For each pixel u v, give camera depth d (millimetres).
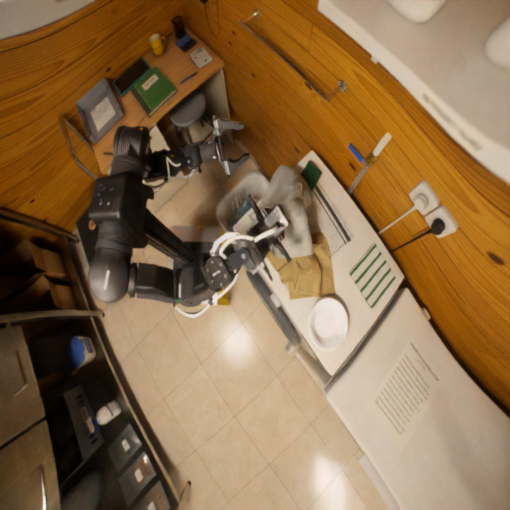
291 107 945
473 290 559
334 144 839
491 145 236
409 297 733
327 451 1320
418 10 276
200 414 1420
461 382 654
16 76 926
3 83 922
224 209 1580
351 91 611
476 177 416
